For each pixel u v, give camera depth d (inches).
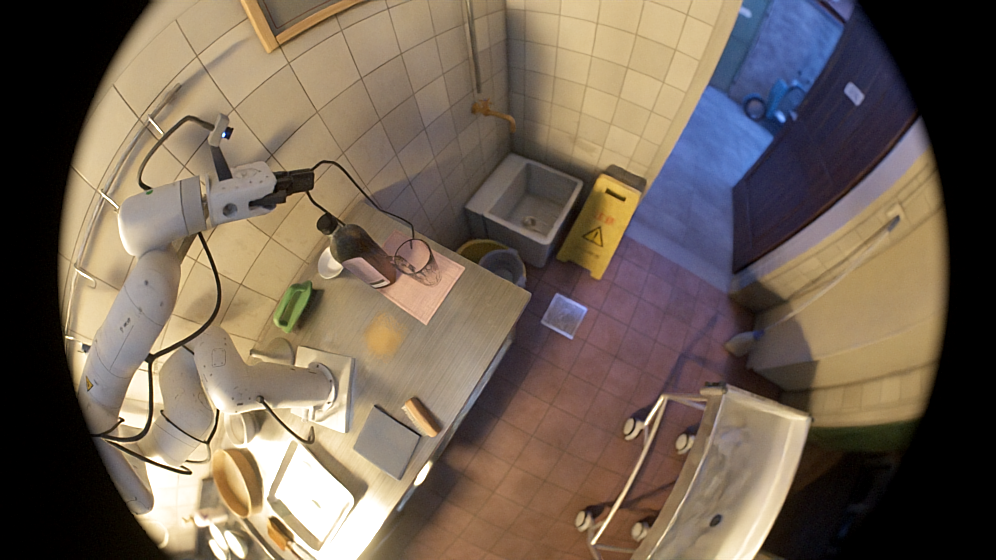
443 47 25.46
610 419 47.34
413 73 24.63
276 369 13.91
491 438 47.17
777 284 40.80
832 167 22.36
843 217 19.56
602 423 47.15
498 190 55.53
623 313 56.40
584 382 50.99
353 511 15.11
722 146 80.58
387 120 25.89
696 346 51.84
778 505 12.43
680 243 62.86
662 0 17.16
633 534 33.34
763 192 50.44
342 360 20.63
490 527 38.36
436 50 24.94
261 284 20.05
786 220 38.53
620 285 59.08
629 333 54.50
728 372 48.18
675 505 17.46
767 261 42.85
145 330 3.63
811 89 24.83
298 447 17.25
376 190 30.57
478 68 31.17
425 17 20.08
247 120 11.96
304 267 25.09
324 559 11.66
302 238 23.29
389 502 15.89
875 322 12.51
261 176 9.35
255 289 19.46
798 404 33.95
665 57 24.34
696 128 84.56
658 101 31.13
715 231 64.09
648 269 60.33
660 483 39.63
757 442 20.14
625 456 43.58
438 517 39.36
